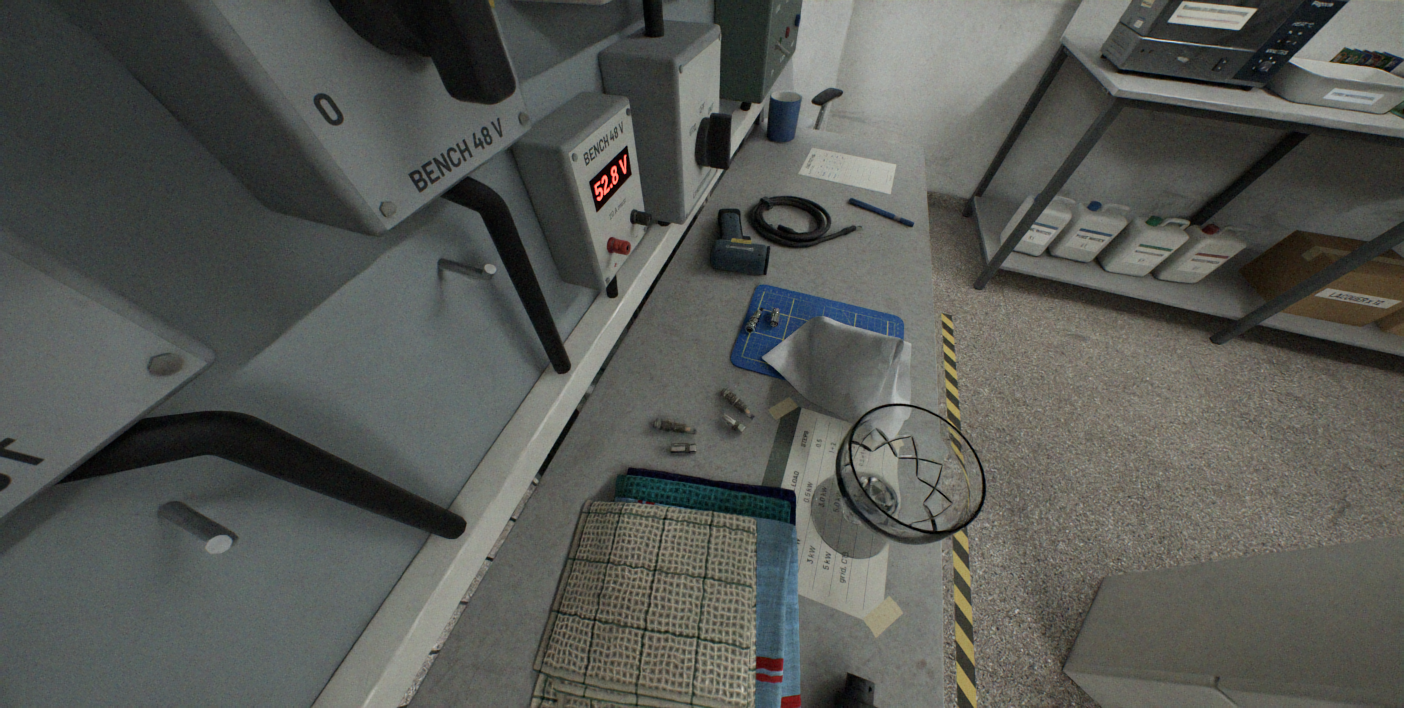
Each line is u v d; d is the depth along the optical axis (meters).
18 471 0.080
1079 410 1.454
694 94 0.374
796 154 0.906
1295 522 1.191
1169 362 1.599
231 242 0.148
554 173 0.274
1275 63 1.084
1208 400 1.481
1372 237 1.718
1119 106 1.186
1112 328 1.719
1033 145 1.920
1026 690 0.949
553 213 0.306
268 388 0.172
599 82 0.348
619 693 0.301
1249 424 1.414
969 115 1.917
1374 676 0.512
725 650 0.308
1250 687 0.619
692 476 0.427
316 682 0.230
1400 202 1.597
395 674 0.248
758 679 0.307
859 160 0.889
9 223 0.103
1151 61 1.172
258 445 0.145
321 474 0.173
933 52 1.775
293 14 0.103
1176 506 1.227
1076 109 1.753
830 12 1.681
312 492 0.202
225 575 0.173
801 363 0.523
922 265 0.659
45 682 0.128
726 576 0.341
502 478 0.320
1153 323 1.740
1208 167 1.742
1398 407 1.458
